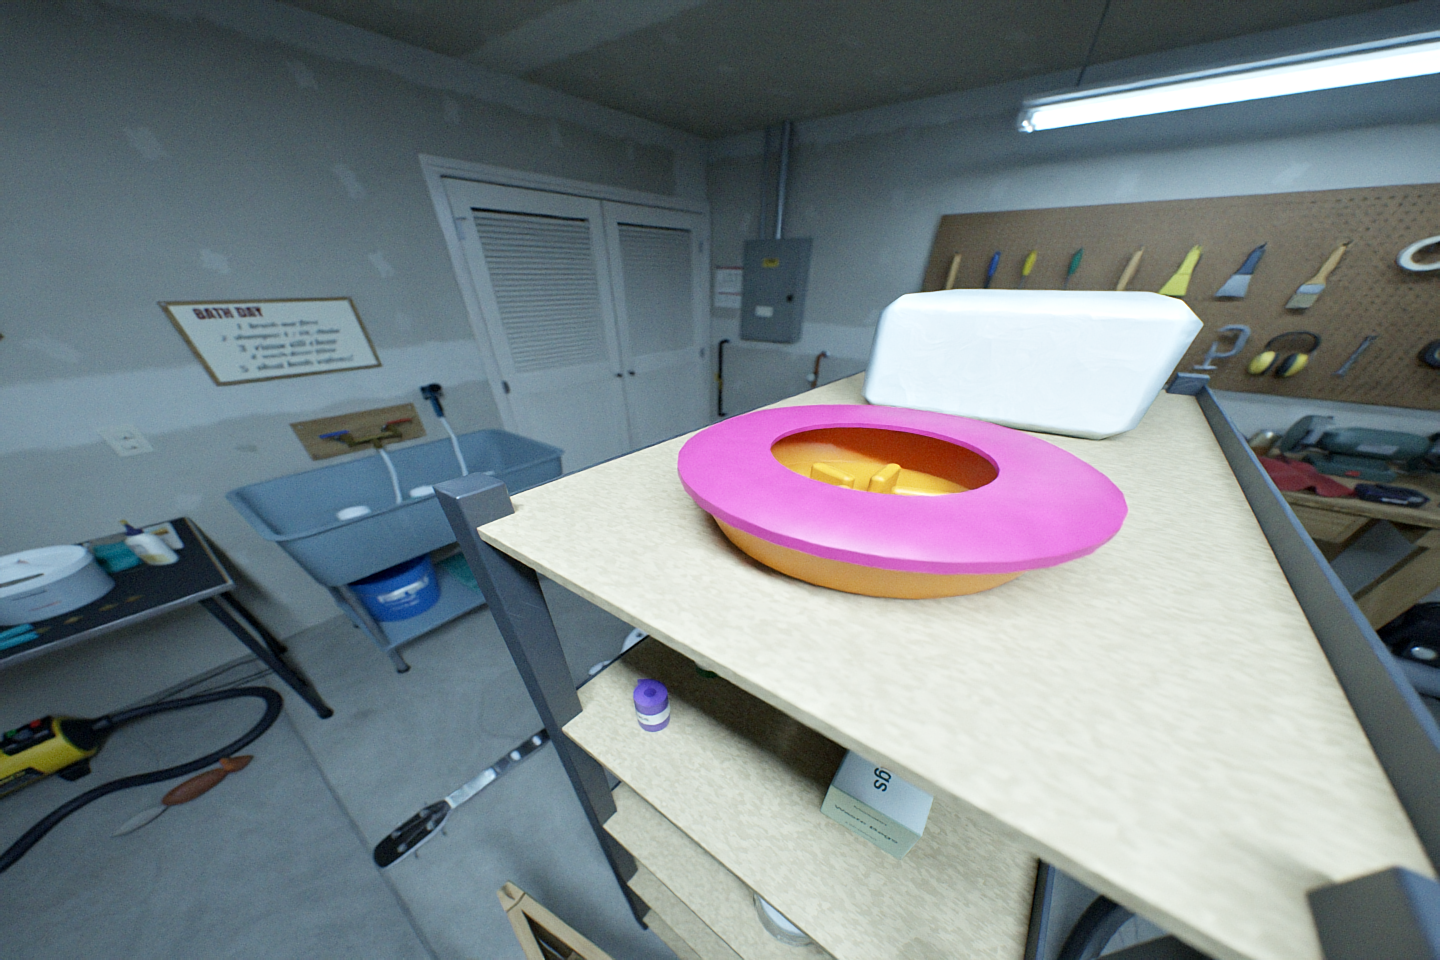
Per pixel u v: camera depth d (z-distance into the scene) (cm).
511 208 181.9
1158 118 152.6
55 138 104.0
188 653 160.4
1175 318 34.2
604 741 41.7
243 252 132.6
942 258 205.2
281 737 142.7
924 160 193.6
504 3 120.4
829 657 18.1
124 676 150.0
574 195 201.8
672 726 43.1
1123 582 22.5
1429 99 124.5
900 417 31.9
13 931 100.5
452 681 162.5
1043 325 38.2
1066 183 172.6
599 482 33.4
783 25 130.8
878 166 204.0
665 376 288.9
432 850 114.7
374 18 127.5
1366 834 12.4
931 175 194.7
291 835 117.8
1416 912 9.0
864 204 214.5
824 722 15.6
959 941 29.2
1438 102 124.0
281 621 178.7
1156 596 21.6
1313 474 142.1
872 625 19.8
